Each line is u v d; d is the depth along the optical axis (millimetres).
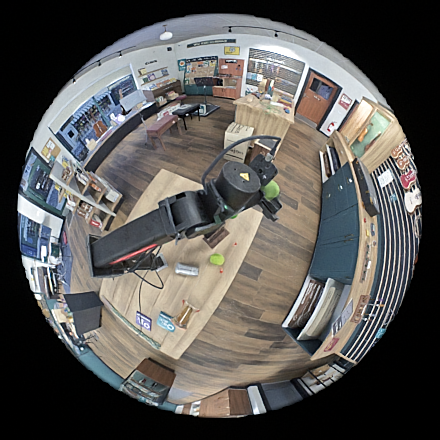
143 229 160
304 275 1213
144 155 1869
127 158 1885
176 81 2207
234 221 629
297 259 1290
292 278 1213
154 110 2481
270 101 1132
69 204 623
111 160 1928
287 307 1081
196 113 2241
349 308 318
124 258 163
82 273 1072
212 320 1063
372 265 400
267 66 1251
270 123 1205
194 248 584
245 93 2497
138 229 159
